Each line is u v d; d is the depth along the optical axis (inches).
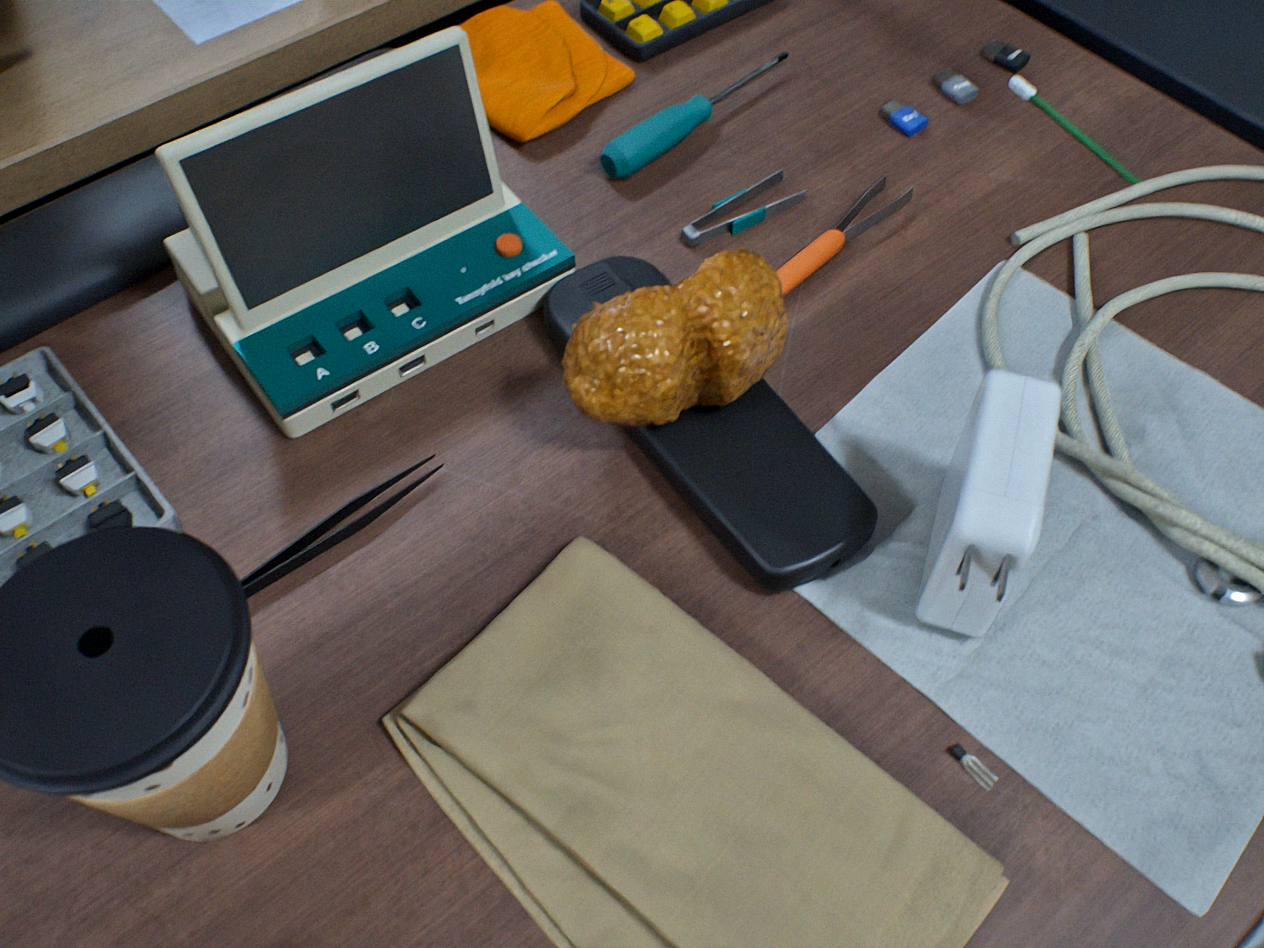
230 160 17.44
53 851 15.15
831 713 16.35
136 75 23.70
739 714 15.75
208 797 13.52
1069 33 26.74
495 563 17.78
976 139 23.83
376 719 16.26
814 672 16.72
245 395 19.72
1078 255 21.50
